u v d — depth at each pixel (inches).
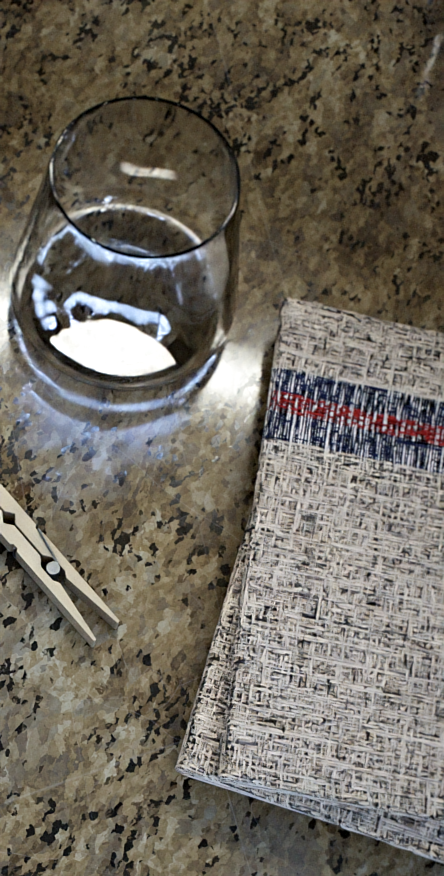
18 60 31.17
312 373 28.73
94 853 27.84
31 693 28.41
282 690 27.55
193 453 29.44
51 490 29.22
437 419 28.69
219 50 31.34
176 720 28.37
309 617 27.84
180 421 29.57
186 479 29.33
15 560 28.92
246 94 31.13
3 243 30.26
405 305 30.21
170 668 28.57
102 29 31.38
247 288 30.19
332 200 30.66
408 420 28.64
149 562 28.97
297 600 27.90
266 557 28.04
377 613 27.89
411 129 31.08
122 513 29.16
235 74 31.23
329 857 27.92
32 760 28.16
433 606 27.96
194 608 28.81
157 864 27.82
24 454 29.35
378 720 27.48
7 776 28.09
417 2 31.77
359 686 27.60
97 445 29.43
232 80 31.20
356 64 31.37
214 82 31.17
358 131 31.02
